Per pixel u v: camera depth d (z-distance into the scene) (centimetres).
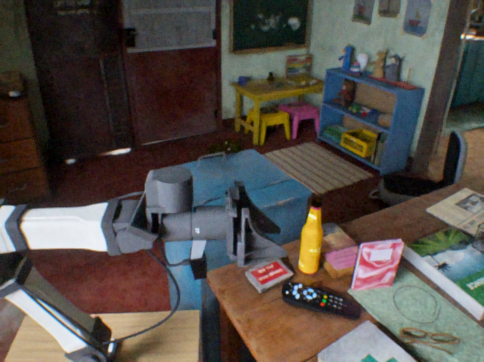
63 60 290.3
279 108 392.8
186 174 57.3
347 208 269.5
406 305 95.1
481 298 91.7
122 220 57.6
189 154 344.0
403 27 294.6
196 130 380.6
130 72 325.0
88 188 288.2
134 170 315.0
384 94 326.0
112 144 340.3
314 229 98.4
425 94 291.6
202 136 381.8
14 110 234.4
